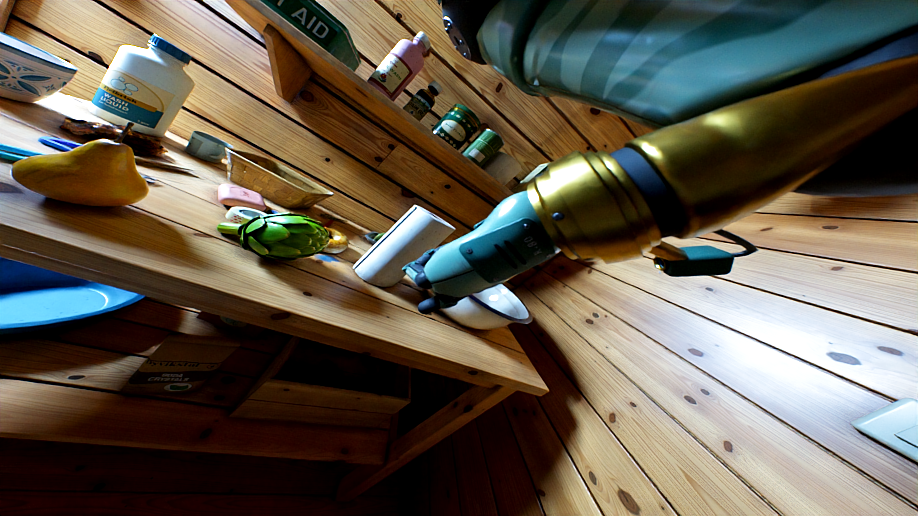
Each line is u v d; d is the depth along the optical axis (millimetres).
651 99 76
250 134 541
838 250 365
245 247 276
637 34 73
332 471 567
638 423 387
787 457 275
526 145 660
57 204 204
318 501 508
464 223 746
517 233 91
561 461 424
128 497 389
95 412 338
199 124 517
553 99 616
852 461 248
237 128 532
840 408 273
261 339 581
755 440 298
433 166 644
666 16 68
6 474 351
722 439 316
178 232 254
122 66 366
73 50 439
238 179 453
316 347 642
